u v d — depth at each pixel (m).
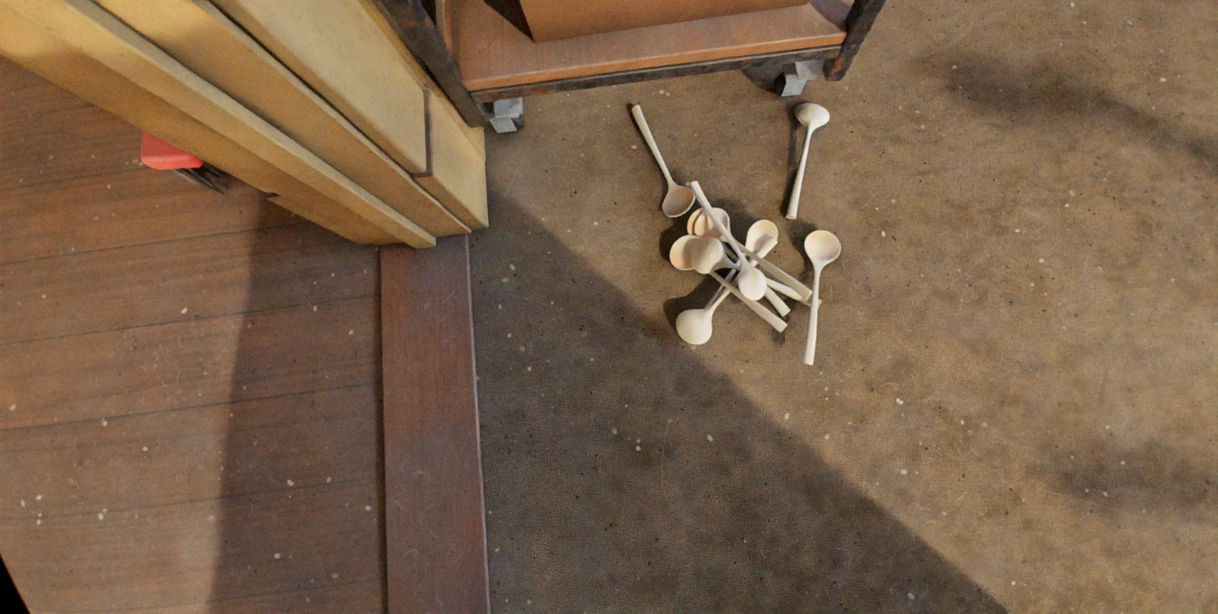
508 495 0.607
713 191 0.685
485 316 0.654
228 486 0.615
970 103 0.706
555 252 0.671
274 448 0.624
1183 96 0.702
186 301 0.667
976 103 0.706
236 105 0.358
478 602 0.579
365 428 0.627
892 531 0.590
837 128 0.701
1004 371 0.626
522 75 0.562
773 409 0.622
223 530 0.604
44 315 0.666
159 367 0.648
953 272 0.655
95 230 0.691
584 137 0.706
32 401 0.642
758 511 0.597
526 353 0.643
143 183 0.705
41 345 0.658
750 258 0.664
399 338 0.646
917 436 0.612
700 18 0.570
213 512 0.609
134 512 0.610
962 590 0.575
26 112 0.734
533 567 0.589
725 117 0.708
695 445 0.615
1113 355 0.628
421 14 0.464
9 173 0.713
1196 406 0.612
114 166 0.711
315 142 0.423
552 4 0.518
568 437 0.620
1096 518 0.588
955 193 0.678
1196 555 0.577
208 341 0.654
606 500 0.604
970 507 0.593
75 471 0.622
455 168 0.580
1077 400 0.617
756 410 0.623
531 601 0.581
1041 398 0.618
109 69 0.315
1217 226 0.661
